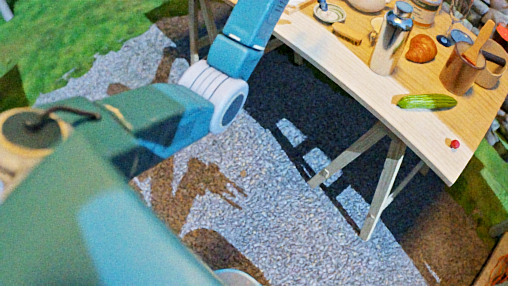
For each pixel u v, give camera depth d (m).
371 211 1.112
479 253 1.248
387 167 0.888
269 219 1.369
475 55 0.664
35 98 1.718
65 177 0.132
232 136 1.570
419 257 1.264
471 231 1.307
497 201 1.379
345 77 0.751
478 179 1.446
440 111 0.707
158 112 0.342
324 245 1.310
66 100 0.280
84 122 0.267
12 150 0.179
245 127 1.595
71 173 0.133
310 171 1.479
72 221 0.122
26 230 0.118
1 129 0.184
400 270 1.241
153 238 0.120
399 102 0.693
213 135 1.573
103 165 0.136
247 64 0.481
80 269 0.112
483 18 1.227
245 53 0.455
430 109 0.709
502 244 1.139
